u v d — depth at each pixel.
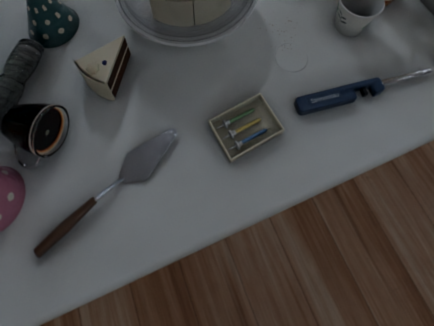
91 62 0.693
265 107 0.712
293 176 0.650
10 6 0.860
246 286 1.169
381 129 0.689
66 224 0.598
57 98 0.737
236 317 1.129
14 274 0.583
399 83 0.736
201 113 0.713
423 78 0.741
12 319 0.553
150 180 0.652
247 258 1.208
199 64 0.769
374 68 0.755
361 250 1.213
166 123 0.705
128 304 1.152
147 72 0.762
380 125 0.693
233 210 0.623
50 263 0.590
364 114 0.705
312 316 1.126
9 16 0.845
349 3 0.800
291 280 1.175
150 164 0.658
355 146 0.674
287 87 0.737
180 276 1.187
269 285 1.169
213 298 1.155
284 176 0.650
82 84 0.751
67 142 0.690
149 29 0.706
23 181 0.654
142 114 0.715
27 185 0.652
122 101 0.730
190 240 0.602
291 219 1.265
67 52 0.791
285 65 0.763
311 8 0.836
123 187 0.647
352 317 1.123
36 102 0.733
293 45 0.787
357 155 0.666
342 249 1.216
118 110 0.720
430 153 1.368
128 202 0.634
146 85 0.747
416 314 1.123
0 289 0.573
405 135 0.682
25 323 0.551
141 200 0.635
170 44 0.688
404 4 0.836
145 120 0.709
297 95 0.728
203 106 0.721
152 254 0.593
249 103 0.718
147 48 0.792
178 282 1.179
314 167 0.657
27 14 0.766
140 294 1.164
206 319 1.128
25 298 0.566
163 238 0.604
